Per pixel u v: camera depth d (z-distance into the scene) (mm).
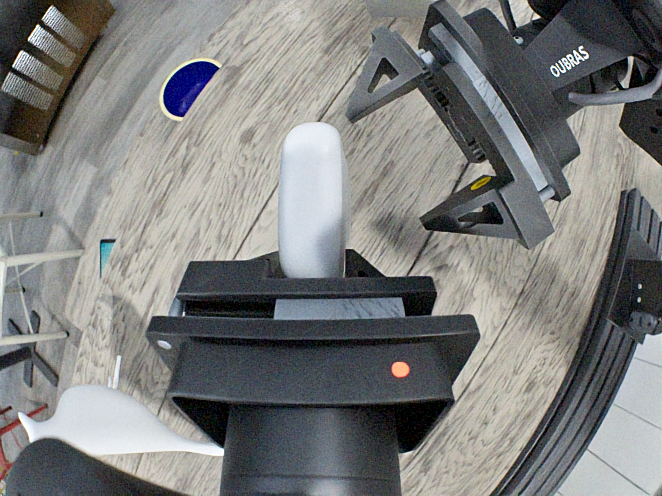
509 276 347
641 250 309
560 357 353
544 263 348
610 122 350
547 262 348
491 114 114
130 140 1044
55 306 1044
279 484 64
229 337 89
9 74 528
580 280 352
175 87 567
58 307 1045
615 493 353
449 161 340
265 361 88
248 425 80
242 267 111
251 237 334
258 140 331
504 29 103
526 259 347
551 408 347
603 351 319
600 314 338
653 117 82
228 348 91
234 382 83
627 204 337
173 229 330
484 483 355
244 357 89
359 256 155
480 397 349
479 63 111
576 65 82
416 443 112
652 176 357
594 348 319
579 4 56
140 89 1038
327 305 102
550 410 347
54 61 753
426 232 341
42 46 629
